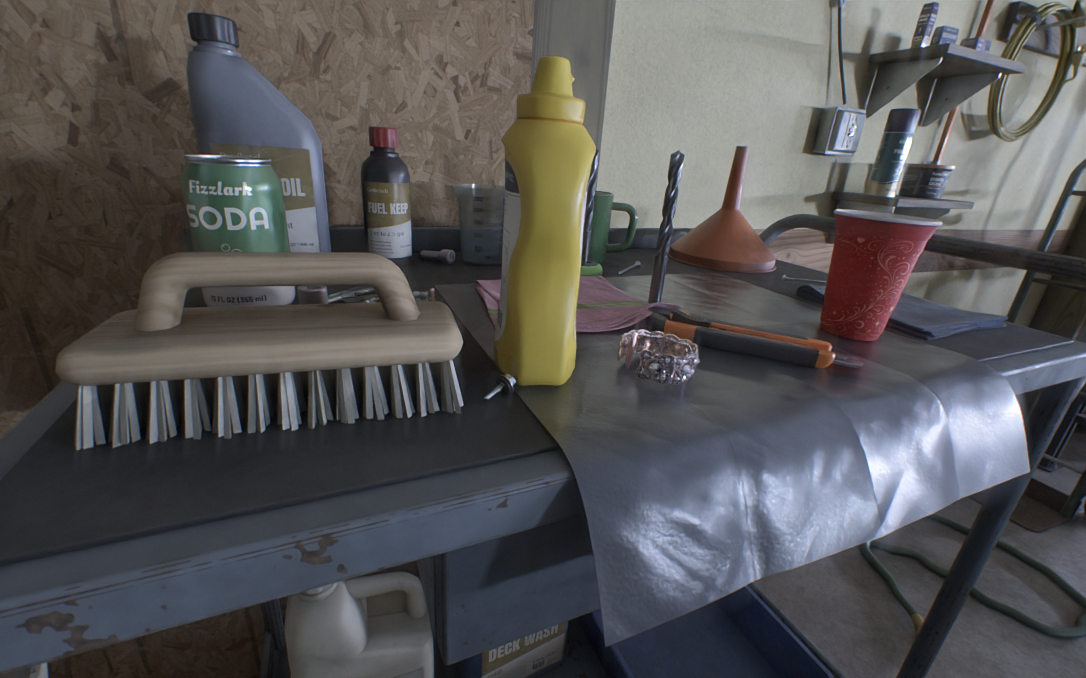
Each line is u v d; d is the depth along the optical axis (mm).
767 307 514
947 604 603
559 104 262
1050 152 1623
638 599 225
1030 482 1629
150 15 511
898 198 1120
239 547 176
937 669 1042
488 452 236
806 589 1216
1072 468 1600
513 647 710
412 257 588
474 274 563
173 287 226
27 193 522
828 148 1136
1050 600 1238
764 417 288
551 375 293
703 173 1066
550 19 687
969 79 1199
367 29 594
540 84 268
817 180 1219
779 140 1121
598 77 747
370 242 553
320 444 233
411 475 216
